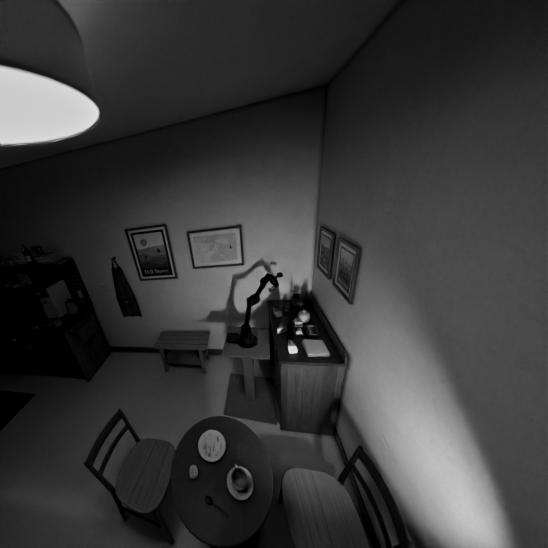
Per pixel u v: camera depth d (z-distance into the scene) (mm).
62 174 2326
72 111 649
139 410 2419
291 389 1749
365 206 1197
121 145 2077
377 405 1199
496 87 559
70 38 514
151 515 1608
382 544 1235
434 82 733
